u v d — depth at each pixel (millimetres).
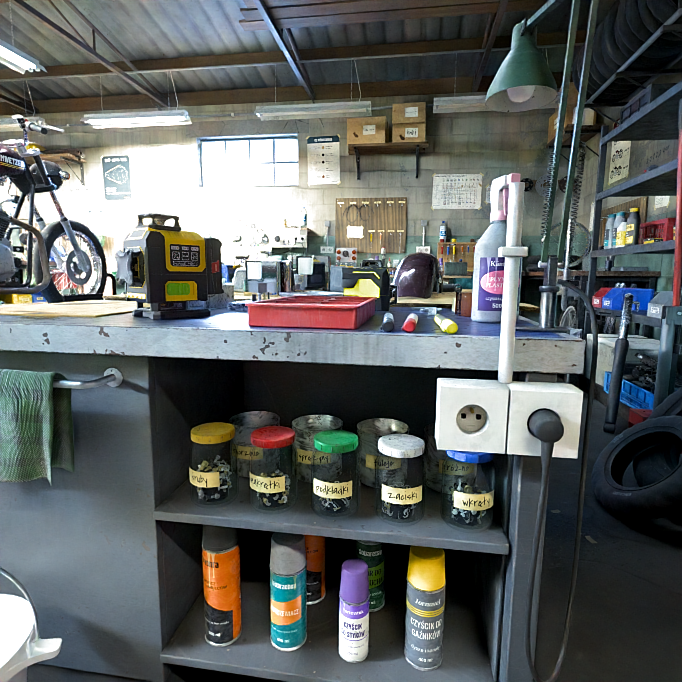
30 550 795
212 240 848
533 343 593
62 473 763
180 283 800
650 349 2728
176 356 674
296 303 745
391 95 5657
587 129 4676
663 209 3538
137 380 717
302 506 749
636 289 2797
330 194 5910
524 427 564
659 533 1432
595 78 3621
